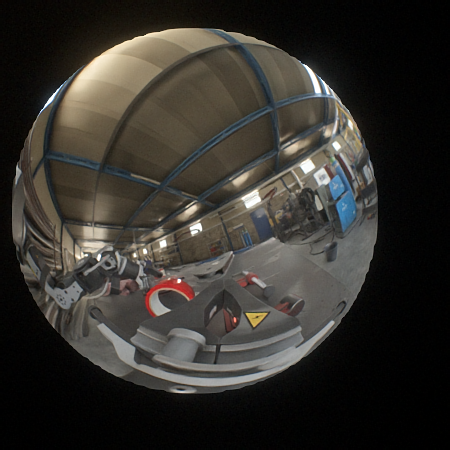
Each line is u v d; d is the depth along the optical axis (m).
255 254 0.538
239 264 0.483
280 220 6.453
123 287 0.330
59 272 1.438
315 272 0.086
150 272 0.321
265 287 0.141
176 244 12.419
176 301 0.249
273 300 0.108
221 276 0.383
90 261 0.154
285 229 6.055
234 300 0.057
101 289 0.373
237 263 0.521
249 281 0.218
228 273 0.406
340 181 0.602
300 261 0.168
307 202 1.988
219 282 0.087
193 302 0.058
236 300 0.054
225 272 0.415
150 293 0.151
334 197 0.783
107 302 0.207
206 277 0.418
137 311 0.181
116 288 0.176
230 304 0.062
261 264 0.331
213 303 0.062
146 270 0.313
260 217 7.616
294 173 5.566
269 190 6.930
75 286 0.087
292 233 3.820
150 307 0.138
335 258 0.416
